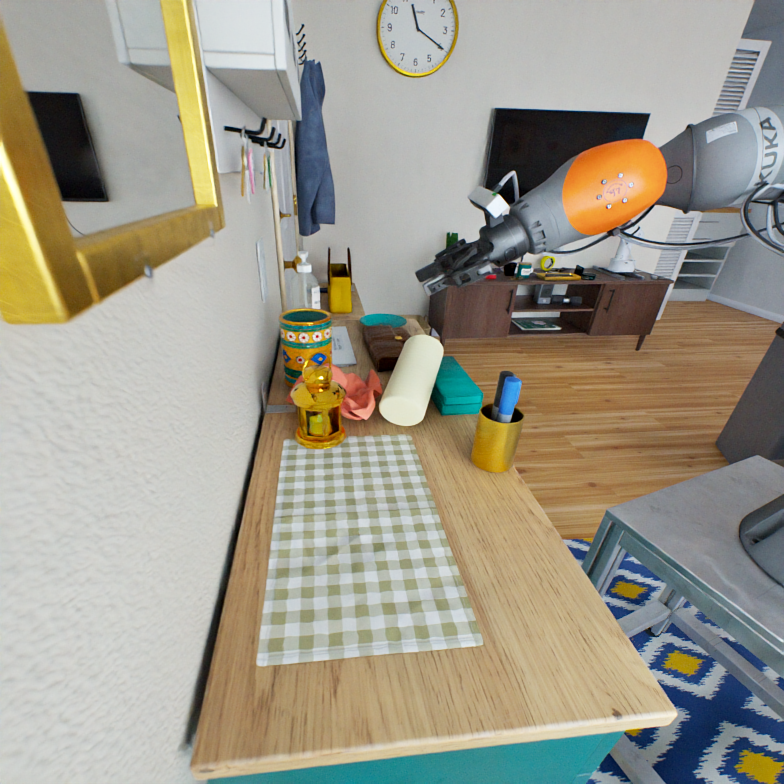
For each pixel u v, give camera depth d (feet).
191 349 1.166
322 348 2.413
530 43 7.770
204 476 1.242
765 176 1.928
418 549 1.463
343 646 1.159
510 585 1.344
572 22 7.671
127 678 0.738
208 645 1.218
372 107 8.039
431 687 1.073
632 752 2.649
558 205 2.026
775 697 2.946
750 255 12.944
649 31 7.854
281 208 4.290
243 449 1.833
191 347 1.166
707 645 3.308
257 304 2.388
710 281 13.889
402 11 7.308
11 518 0.484
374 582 1.341
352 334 3.399
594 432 6.791
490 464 1.828
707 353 9.956
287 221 4.952
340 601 1.280
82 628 0.612
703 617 3.941
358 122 8.142
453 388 2.283
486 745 1.010
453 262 2.365
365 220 9.080
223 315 1.558
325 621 1.223
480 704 1.041
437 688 1.071
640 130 8.499
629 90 8.314
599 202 1.982
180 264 1.101
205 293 1.328
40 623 0.525
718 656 3.245
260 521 1.571
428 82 7.923
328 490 1.726
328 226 9.069
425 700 1.046
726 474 2.660
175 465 1.010
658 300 9.281
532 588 1.336
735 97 9.362
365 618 1.233
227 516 1.501
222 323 1.538
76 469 0.612
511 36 7.689
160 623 0.887
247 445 1.928
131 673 0.753
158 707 0.861
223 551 1.427
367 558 1.425
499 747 1.125
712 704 3.289
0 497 0.469
